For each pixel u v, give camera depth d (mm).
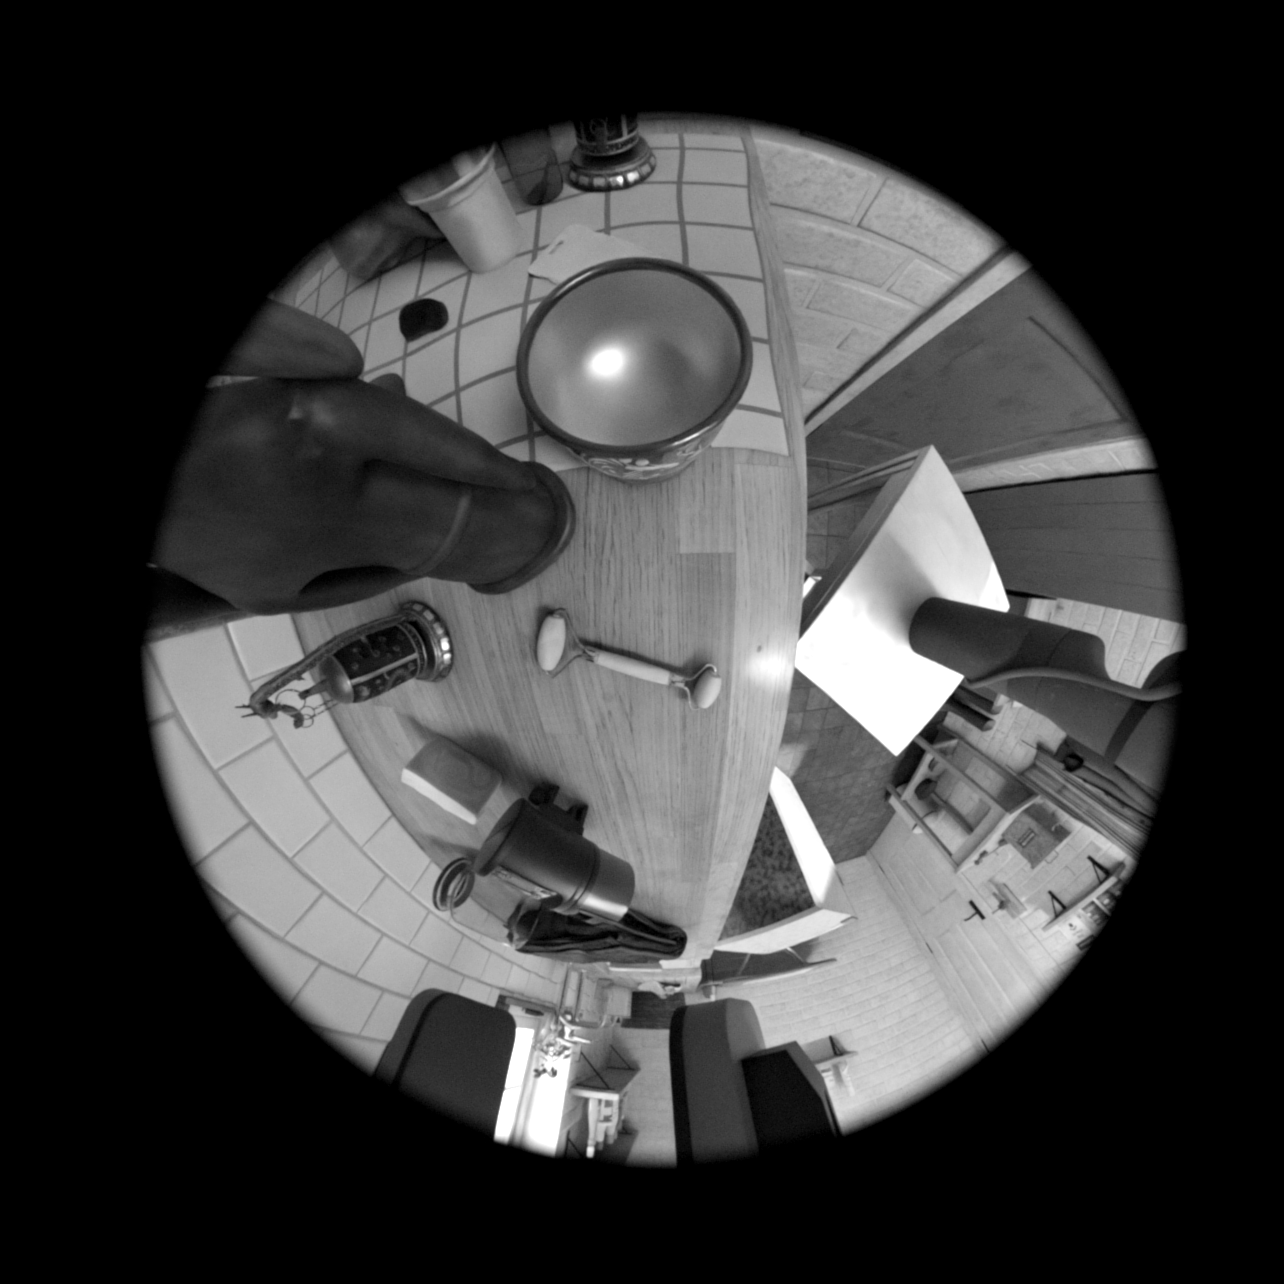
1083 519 328
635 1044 760
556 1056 373
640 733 207
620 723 203
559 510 140
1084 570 358
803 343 315
